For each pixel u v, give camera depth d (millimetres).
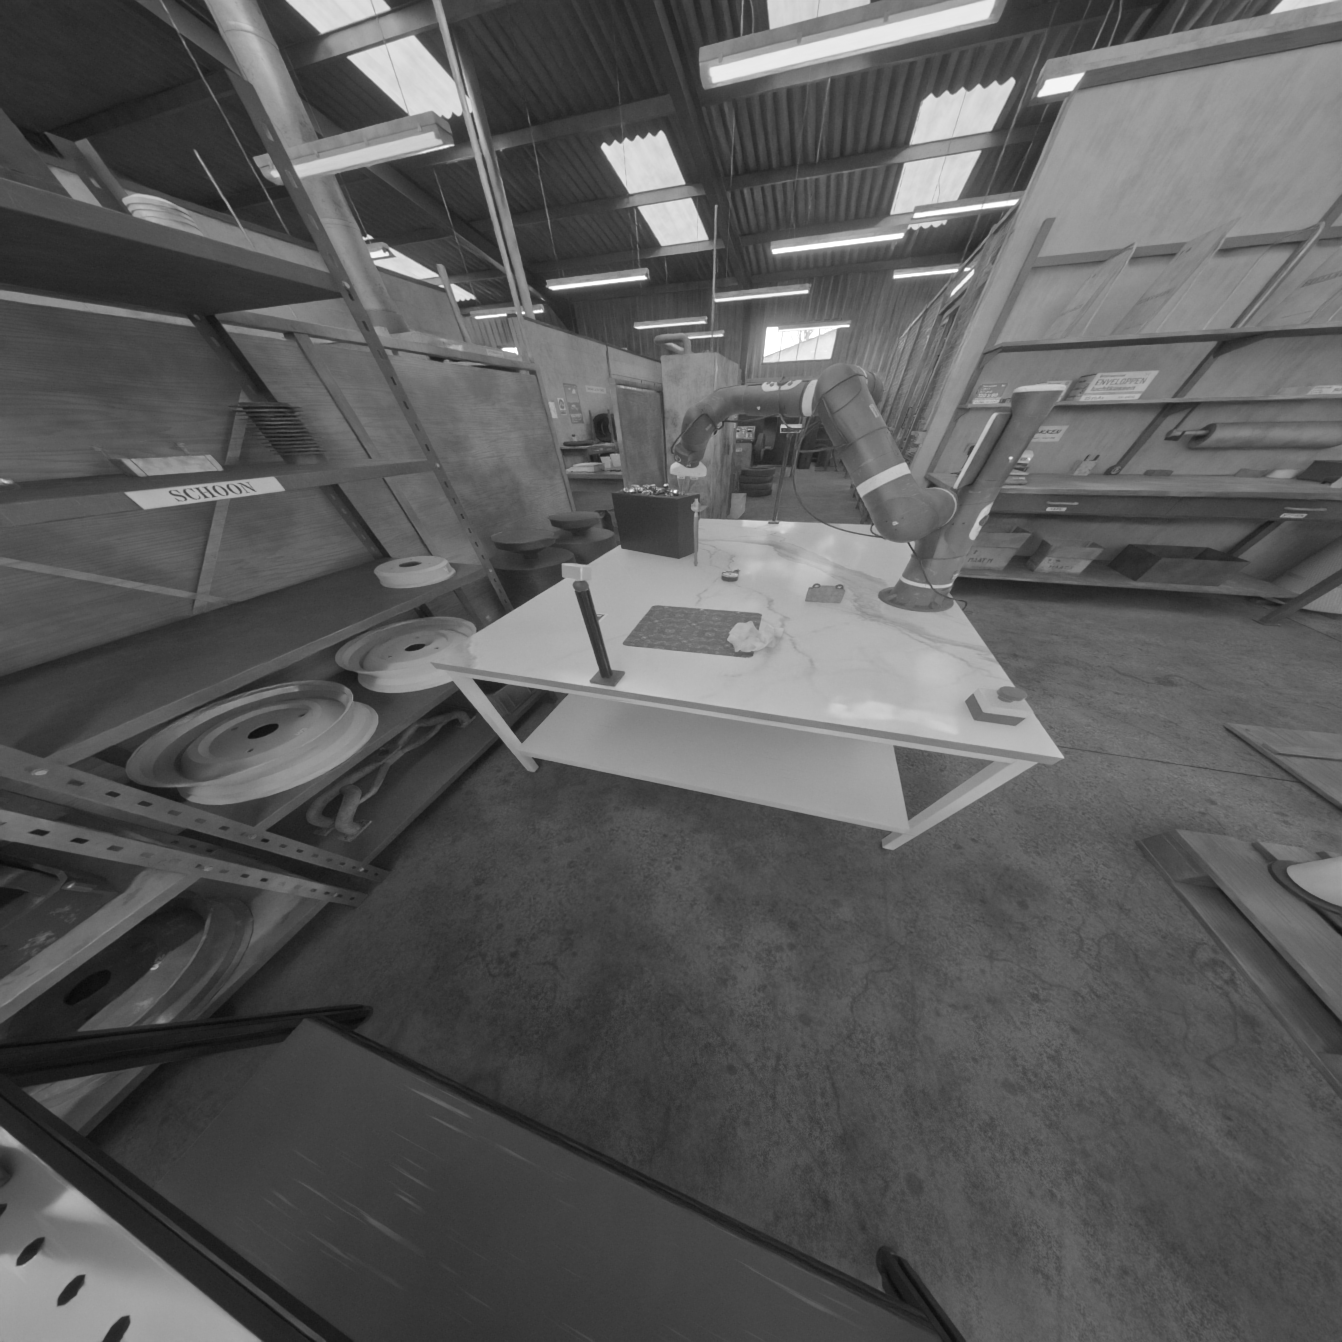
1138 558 2383
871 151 5394
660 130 5197
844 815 1010
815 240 4336
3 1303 239
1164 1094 712
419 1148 555
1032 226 1780
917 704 724
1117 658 1971
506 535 1574
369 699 1106
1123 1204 614
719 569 1401
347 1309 455
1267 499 1824
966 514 894
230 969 804
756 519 4872
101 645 782
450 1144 558
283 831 1084
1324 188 1540
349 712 935
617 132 5204
